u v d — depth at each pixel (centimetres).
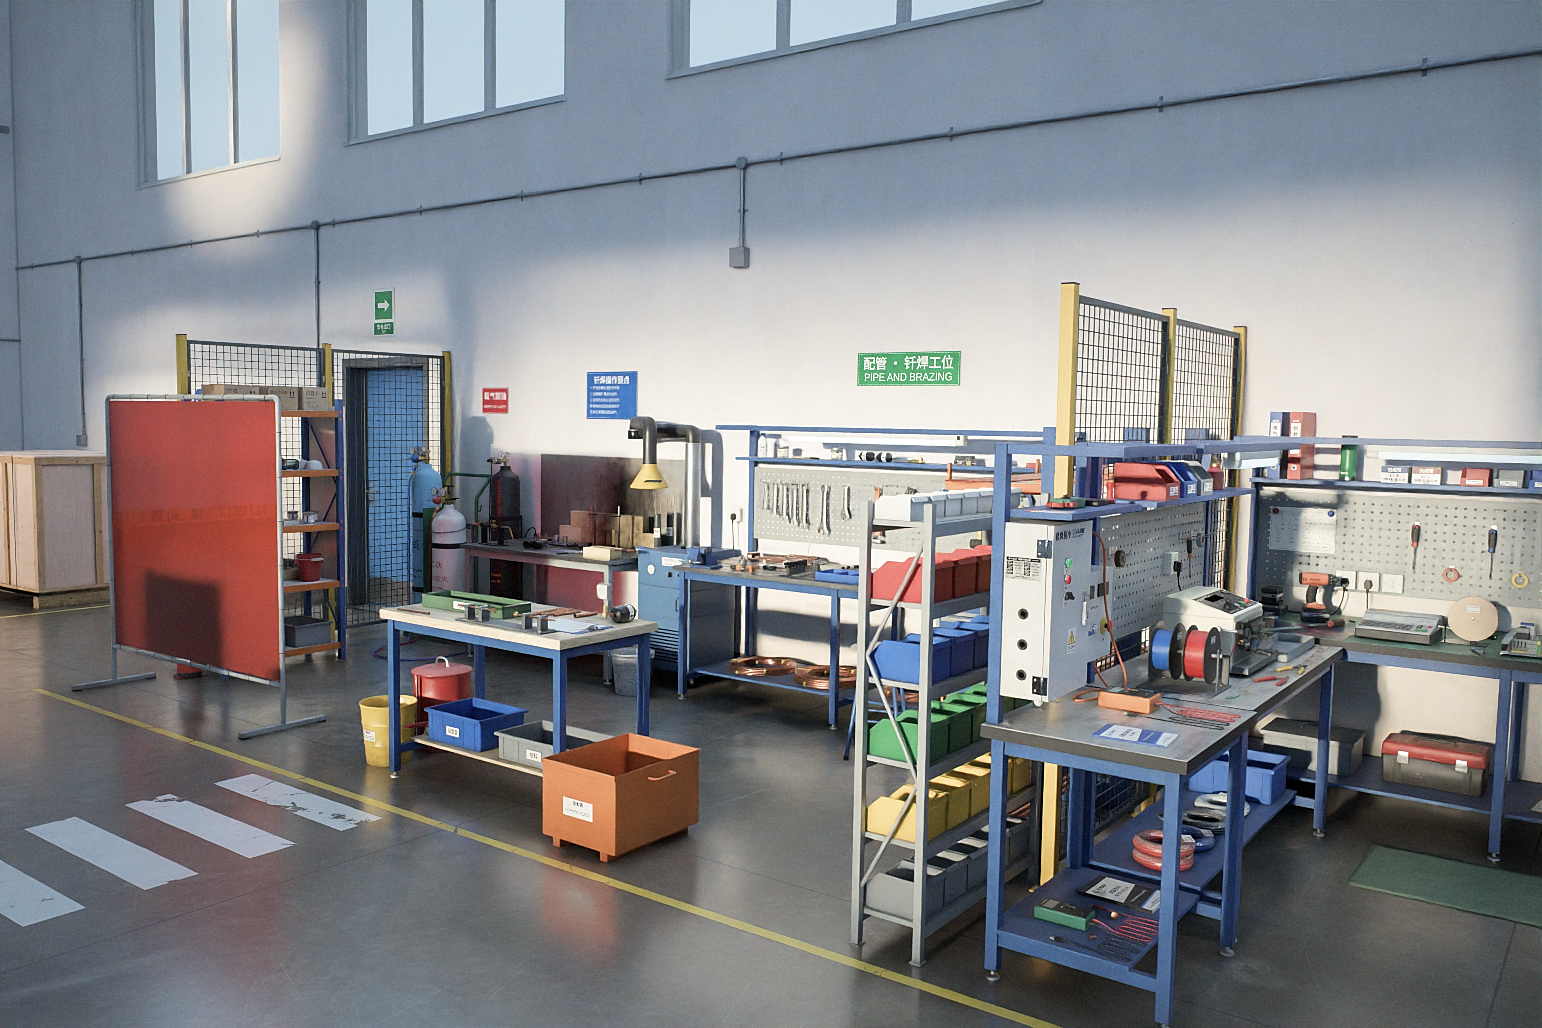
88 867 446.9
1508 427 529.7
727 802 535.5
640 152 824.7
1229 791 384.5
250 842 475.7
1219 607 444.1
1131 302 627.3
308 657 836.0
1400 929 410.2
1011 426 671.5
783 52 747.2
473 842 480.2
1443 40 536.4
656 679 784.1
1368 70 555.1
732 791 551.4
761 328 771.3
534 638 496.0
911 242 702.9
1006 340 670.5
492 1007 346.7
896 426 715.7
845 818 516.5
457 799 533.5
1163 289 617.0
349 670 796.1
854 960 380.6
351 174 1020.8
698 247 798.7
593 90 847.9
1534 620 527.7
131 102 1237.5
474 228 930.8
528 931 398.2
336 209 1036.1
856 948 389.4
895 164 706.5
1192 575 513.1
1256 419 593.2
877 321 719.6
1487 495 535.9
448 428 957.1
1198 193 603.9
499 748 540.6
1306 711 586.5
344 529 829.1
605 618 542.3
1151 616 473.5
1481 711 541.8
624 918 409.8
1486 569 533.0
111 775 559.6
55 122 1341.4
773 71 754.9
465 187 934.6
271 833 486.5
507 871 450.3
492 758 540.4
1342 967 380.7
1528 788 518.9
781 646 775.5
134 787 542.4
